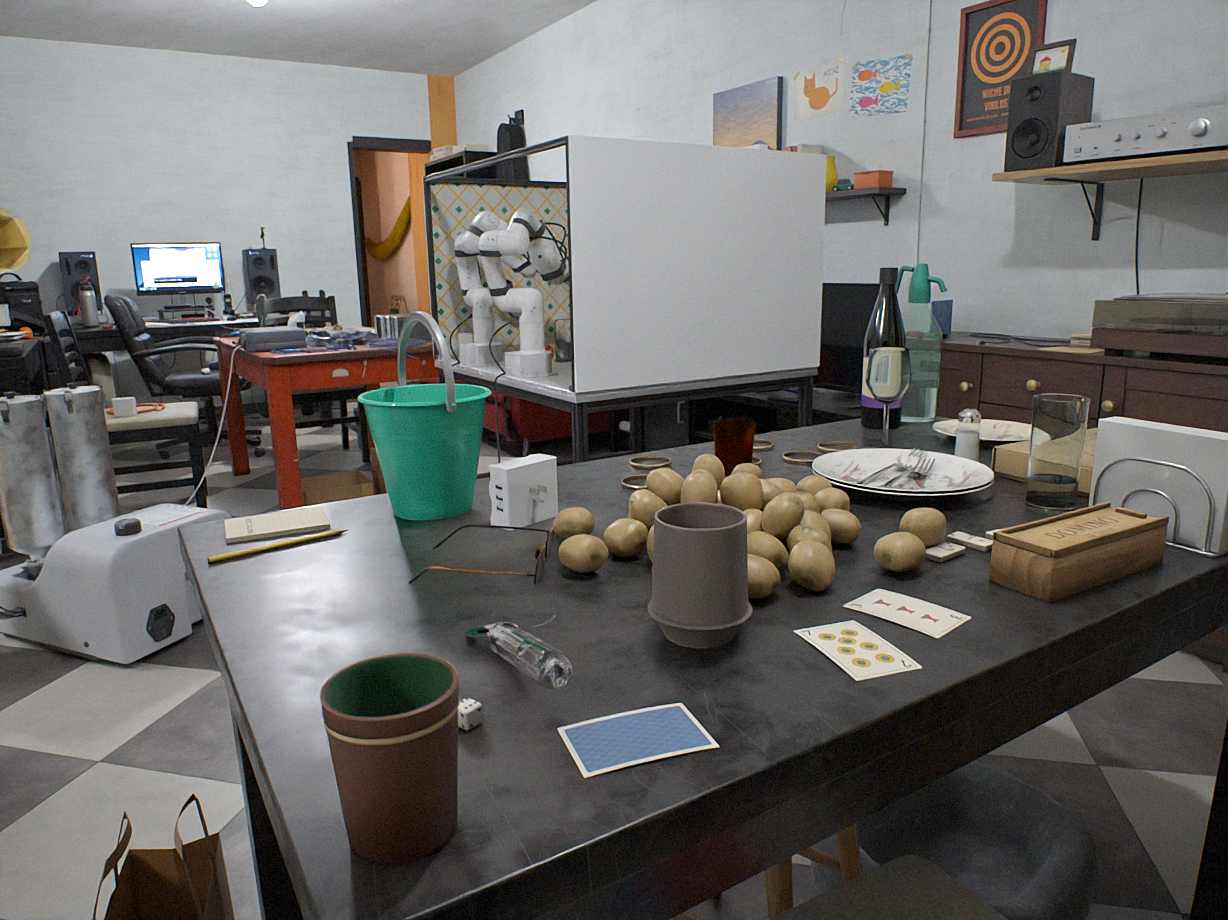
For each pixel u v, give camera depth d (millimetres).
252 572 884
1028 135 2433
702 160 2432
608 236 2311
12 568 2527
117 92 5559
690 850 555
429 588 832
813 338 2805
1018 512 1042
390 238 8380
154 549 2293
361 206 9379
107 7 4704
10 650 2387
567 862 453
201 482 3630
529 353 2703
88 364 5007
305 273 6425
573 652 689
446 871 439
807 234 2705
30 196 5411
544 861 446
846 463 1239
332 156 6370
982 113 2895
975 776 1542
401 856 443
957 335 2923
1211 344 2012
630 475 1263
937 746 691
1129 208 2533
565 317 3571
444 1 4802
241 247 6150
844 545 934
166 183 5815
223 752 1866
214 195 5990
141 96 5637
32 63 5282
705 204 2467
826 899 789
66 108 5425
